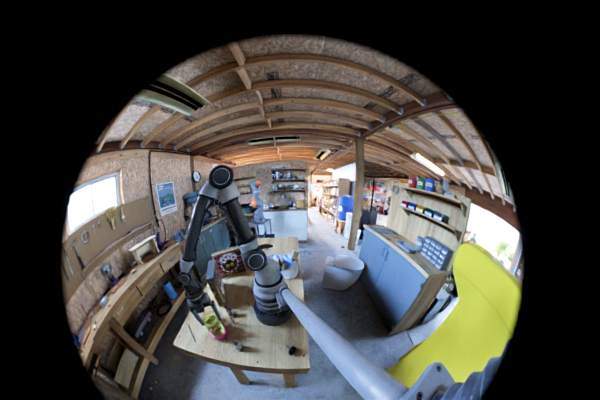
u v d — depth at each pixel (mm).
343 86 396
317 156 3427
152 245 1087
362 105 677
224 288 723
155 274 997
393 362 860
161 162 1038
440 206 658
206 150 1773
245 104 758
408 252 944
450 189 1591
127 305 545
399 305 1014
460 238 486
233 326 510
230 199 283
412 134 752
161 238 1510
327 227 4590
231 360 377
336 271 1705
